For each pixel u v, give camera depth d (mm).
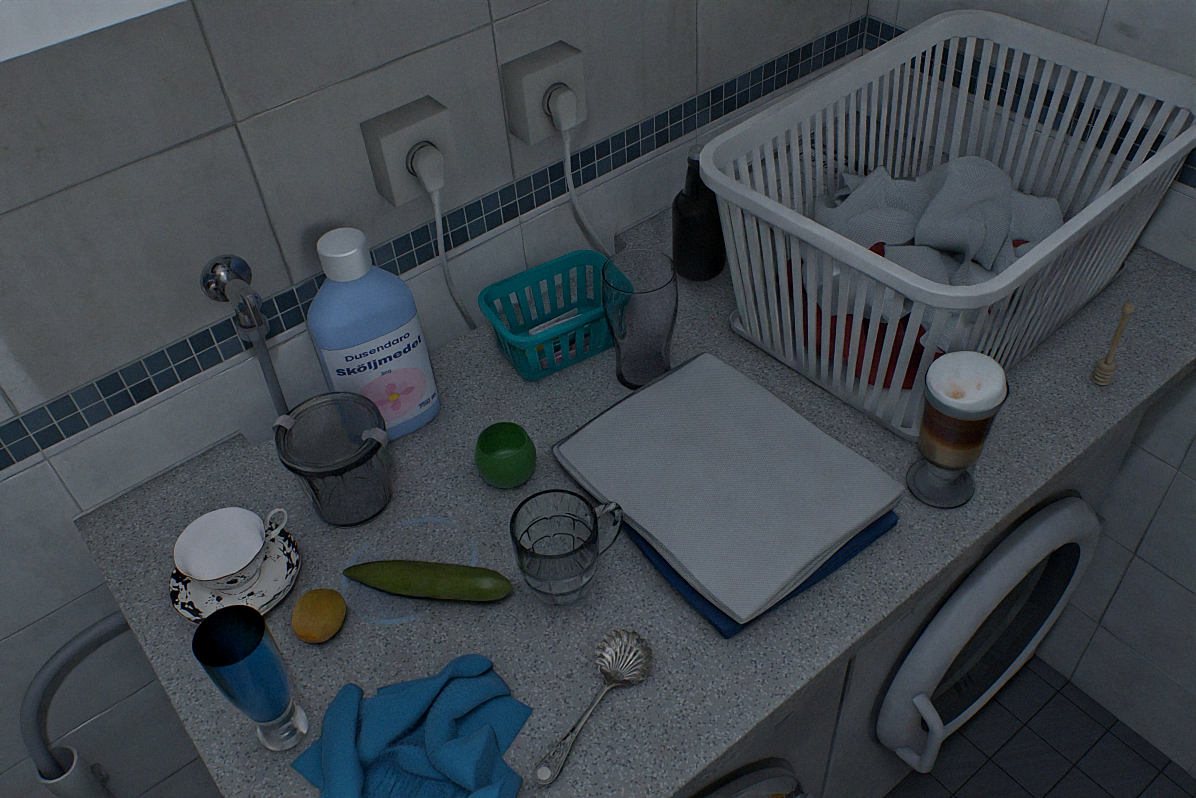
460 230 1236
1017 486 1063
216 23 923
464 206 1221
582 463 1061
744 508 1002
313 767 887
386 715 863
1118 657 1745
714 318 1279
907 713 1338
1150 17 1183
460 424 1174
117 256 982
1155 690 1713
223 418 1163
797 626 961
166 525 1094
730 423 1084
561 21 1163
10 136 866
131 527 1095
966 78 1345
